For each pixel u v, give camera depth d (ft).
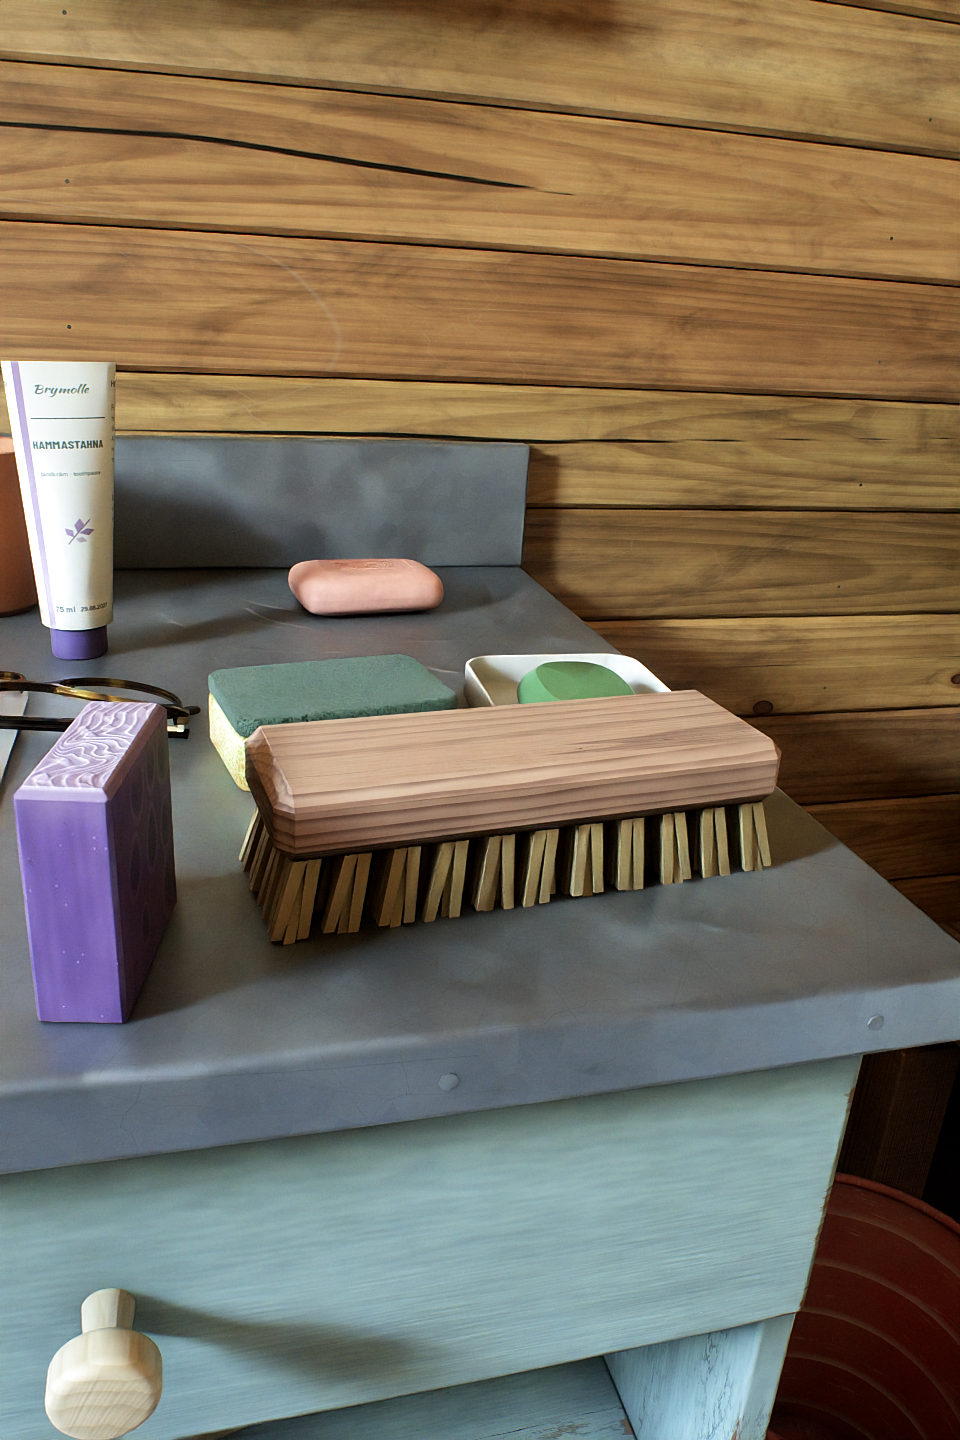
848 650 3.174
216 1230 1.111
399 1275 1.201
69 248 2.293
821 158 2.633
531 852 1.215
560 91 2.428
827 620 3.124
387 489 2.592
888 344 2.857
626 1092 1.187
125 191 2.281
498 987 1.090
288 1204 1.123
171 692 1.799
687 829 1.343
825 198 2.672
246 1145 1.082
